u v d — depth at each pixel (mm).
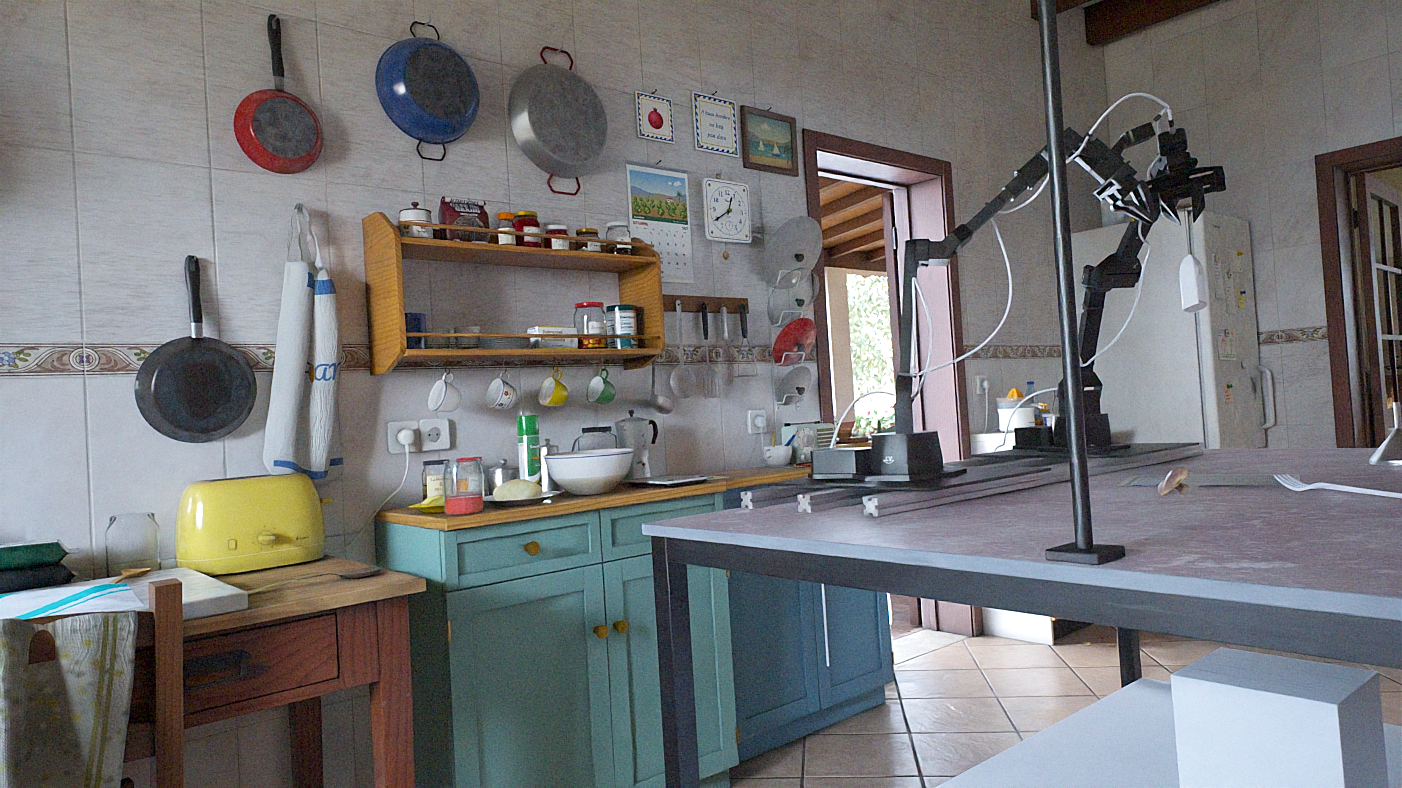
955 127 4084
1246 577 839
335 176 2256
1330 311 4317
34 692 1258
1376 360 4426
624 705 2246
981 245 4169
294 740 2049
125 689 1326
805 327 3201
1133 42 4982
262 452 2108
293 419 2063
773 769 2637
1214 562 916
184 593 1508
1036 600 988
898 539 1183
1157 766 1957
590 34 2791
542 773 2096
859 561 1176
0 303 1813
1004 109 4369
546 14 2690
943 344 3998
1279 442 4506
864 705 3079
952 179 4044
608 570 2238
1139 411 4394
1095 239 4532
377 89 2335
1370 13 4185
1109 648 3649
